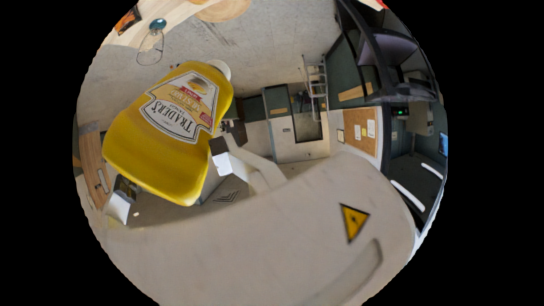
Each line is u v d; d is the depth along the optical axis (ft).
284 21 2.780
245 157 0.188
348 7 0.741
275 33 3.579
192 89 0.244
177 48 2.965
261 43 4.303
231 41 3.760
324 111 11.953
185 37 2.564
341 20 1.734
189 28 2.199
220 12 1.156
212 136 0.255
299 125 22.521
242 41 3.924
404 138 6.586
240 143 15.520
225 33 3.127
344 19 1.631
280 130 13.277
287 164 13.577
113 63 1.146
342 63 4.159
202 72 0.287
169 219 6.001
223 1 0.890
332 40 3.728
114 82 2.064
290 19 2.644
